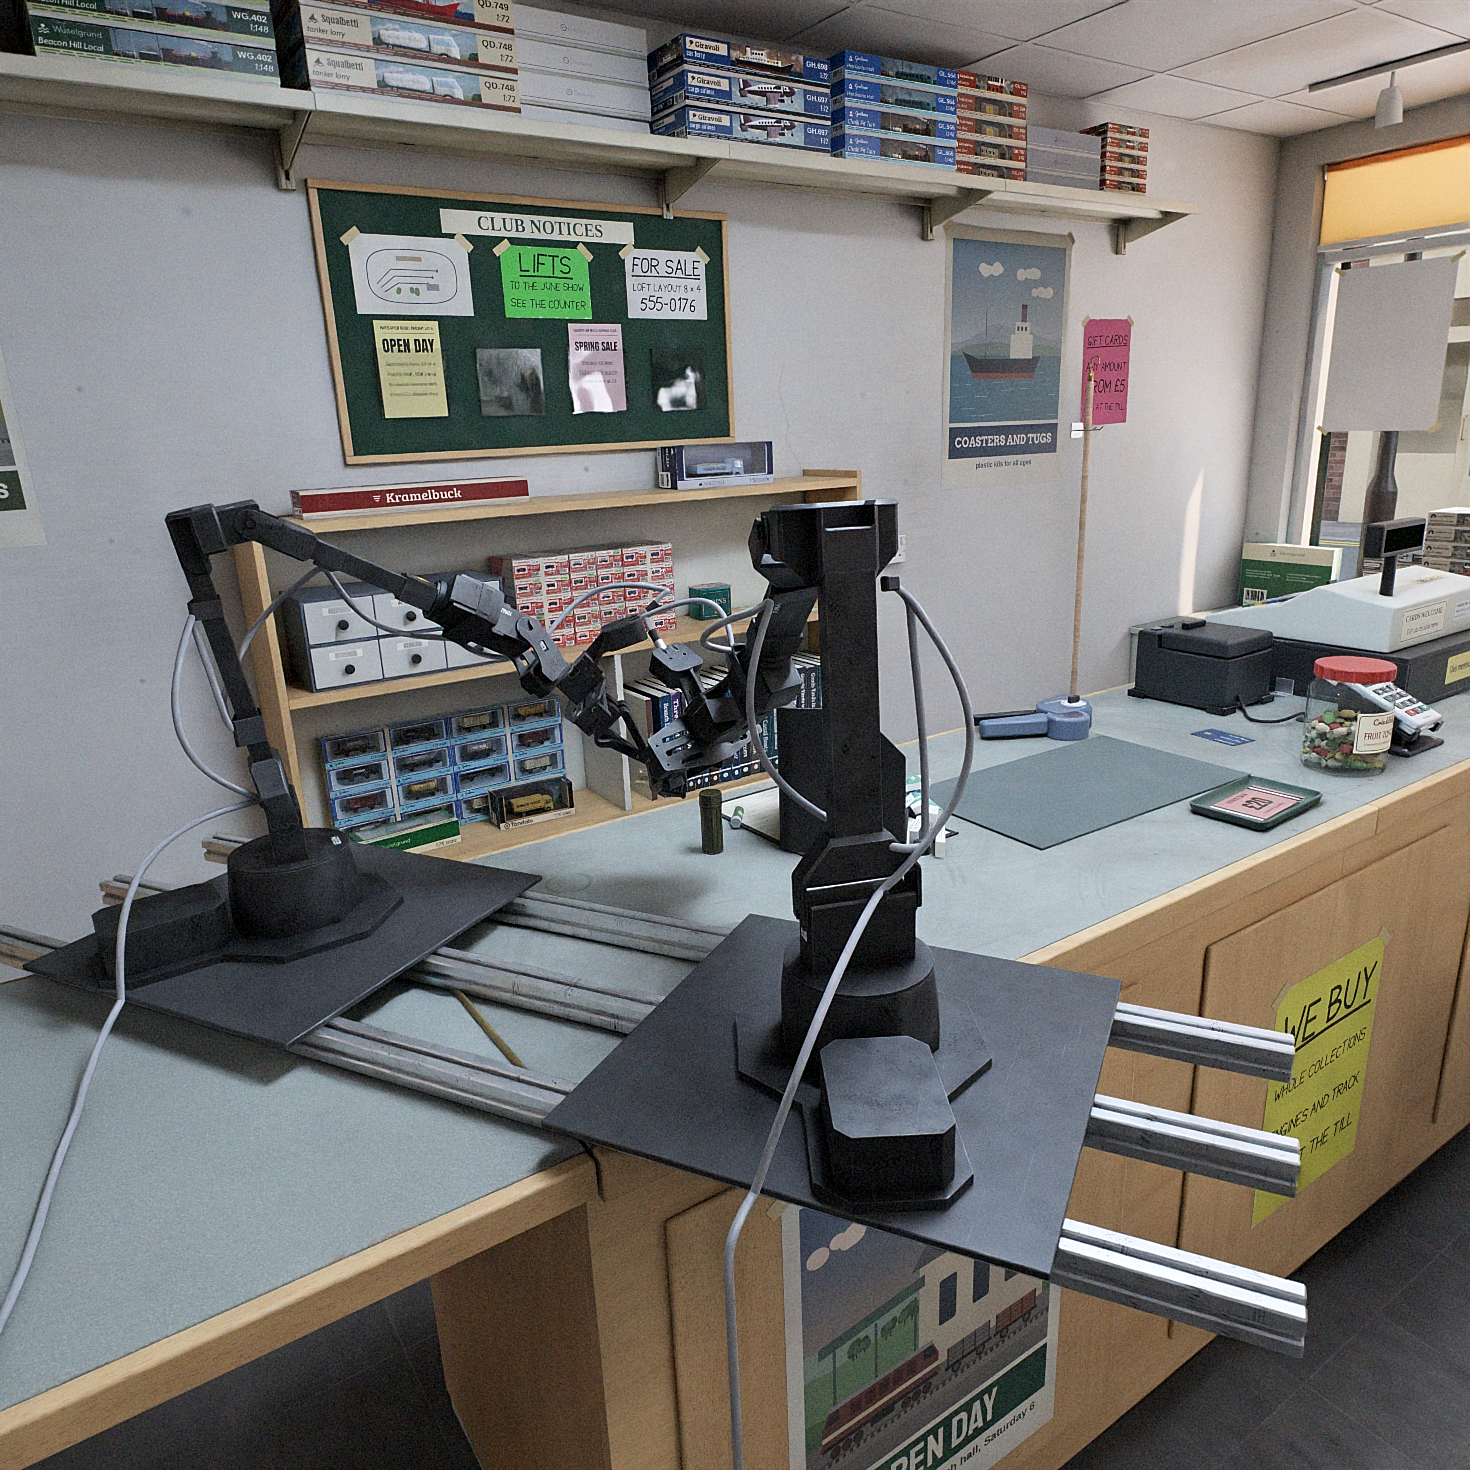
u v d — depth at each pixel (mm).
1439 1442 1525
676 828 1472
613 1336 911
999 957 1089
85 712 2219
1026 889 1240
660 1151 764
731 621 923
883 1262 1089
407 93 2033
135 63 1790
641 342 2731
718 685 1128
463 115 2092
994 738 1817
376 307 2354
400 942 1096
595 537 2779
